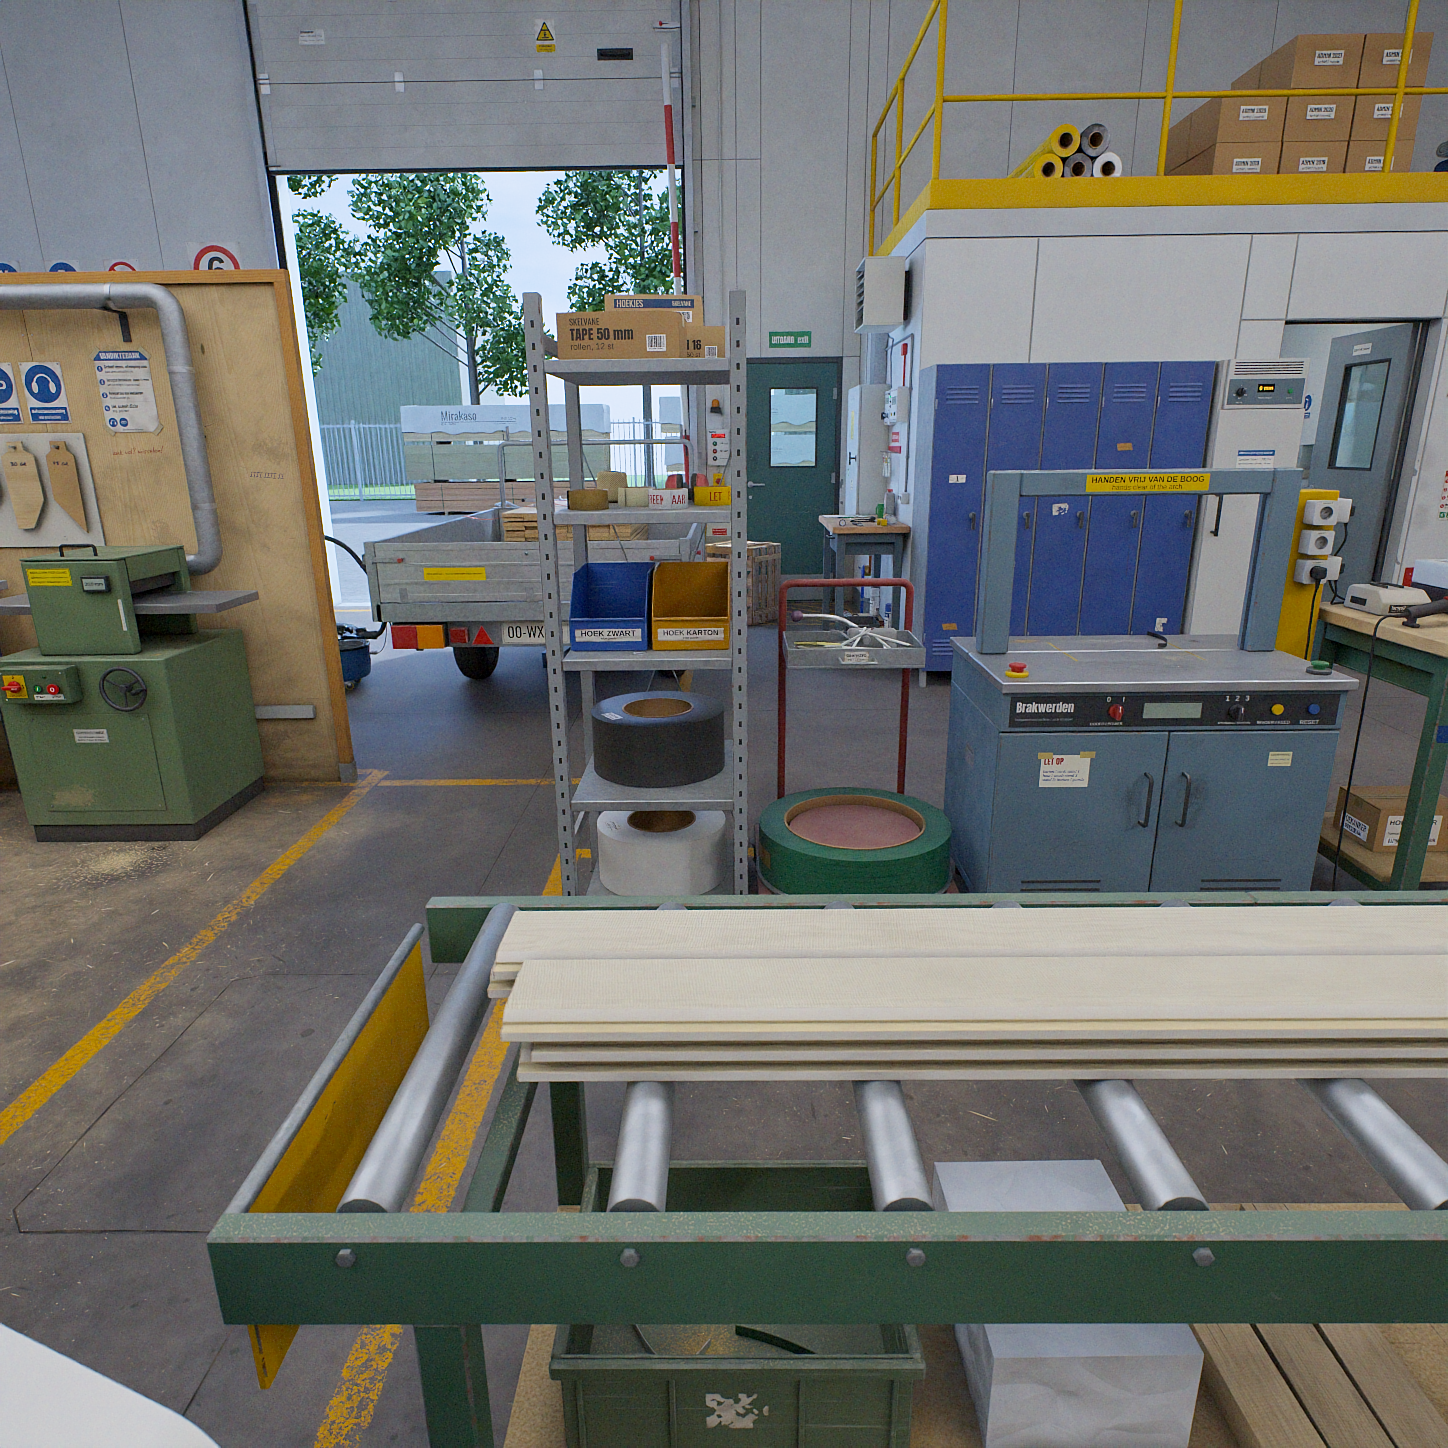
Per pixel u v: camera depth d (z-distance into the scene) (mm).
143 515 3784
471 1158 1927
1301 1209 1396
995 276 5351
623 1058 918
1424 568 2824
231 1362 1502
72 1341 1541
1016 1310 770
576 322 2258
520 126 7463
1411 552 5782
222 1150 1956
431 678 5920
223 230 7755
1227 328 5421
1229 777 2517
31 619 3912
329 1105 1003
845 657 2715
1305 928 1062
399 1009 1214
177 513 3781
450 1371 799
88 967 2655
